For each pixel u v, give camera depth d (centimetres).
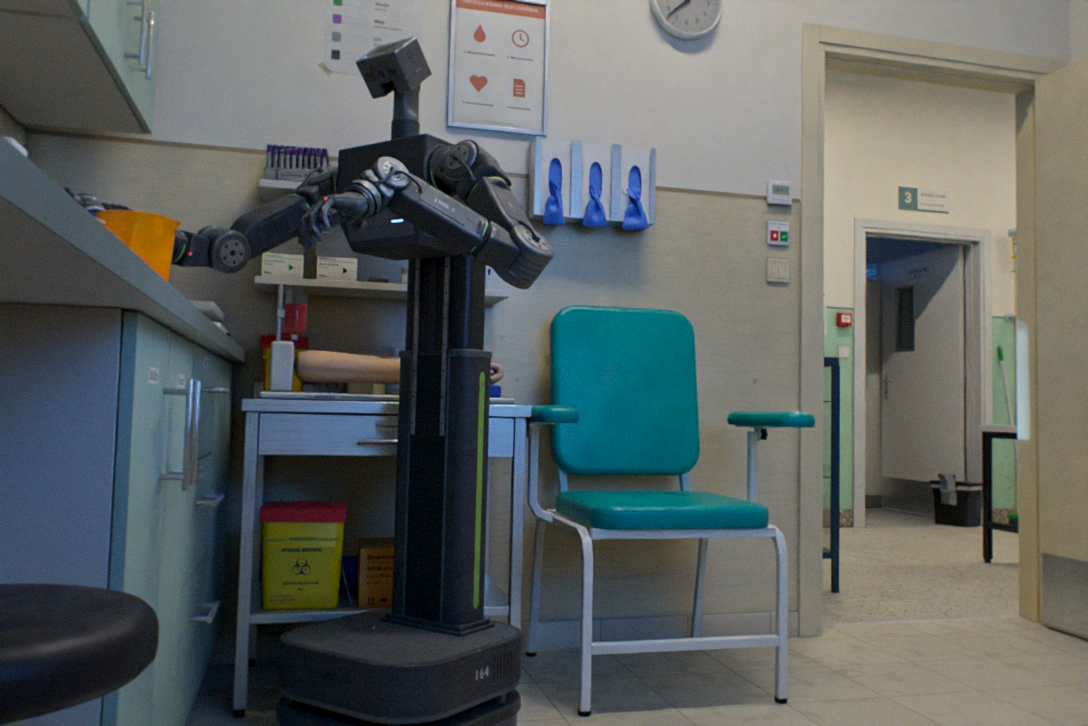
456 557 206.3
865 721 228.0
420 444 213.8
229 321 271.4
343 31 284.7
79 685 72.8
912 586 412.9
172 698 163.1
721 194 315.2
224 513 257.2
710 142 315.3
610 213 296.1
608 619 296.0
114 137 265.9
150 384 127.1
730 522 238.7
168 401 144.3
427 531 210.9
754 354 315.2
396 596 214.8
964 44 344.7
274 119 277.9
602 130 305.3
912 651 297.6
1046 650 303.0
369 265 282.9
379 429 231.9
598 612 295.9
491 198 180.2
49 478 112.3
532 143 294.5
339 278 261.7
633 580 299.5
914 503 721.6
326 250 270.3
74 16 181.4
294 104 279.8
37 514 111.8
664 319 294.0
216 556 237.8
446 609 206.5
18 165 56.0
